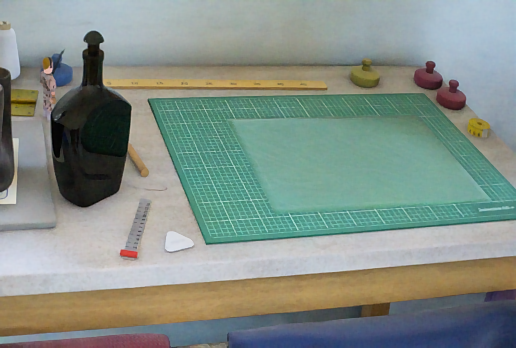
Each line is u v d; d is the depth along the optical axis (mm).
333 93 1790
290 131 1610
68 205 1320
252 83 1765
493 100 2098
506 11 2006
